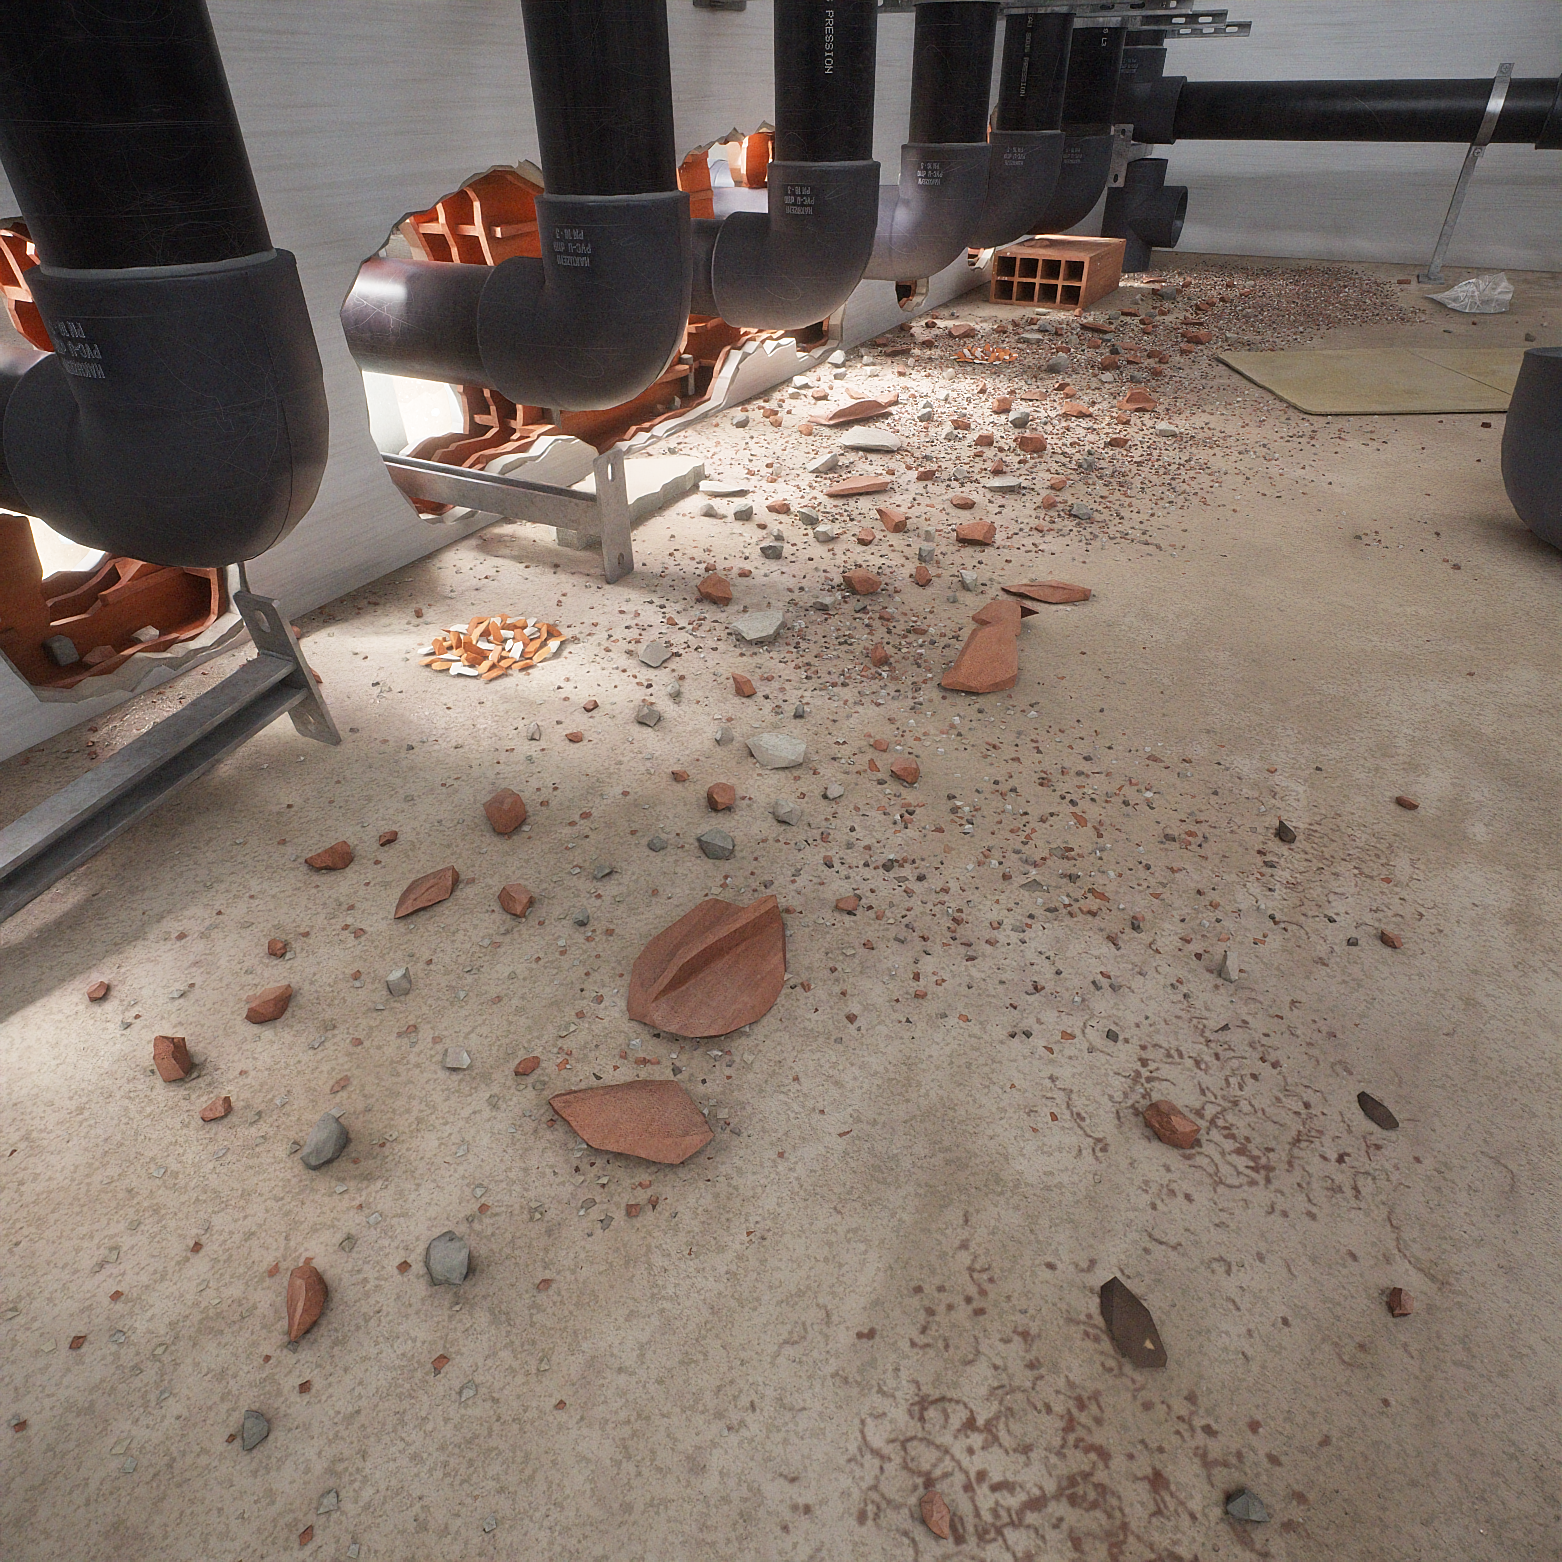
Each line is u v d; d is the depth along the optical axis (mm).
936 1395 359
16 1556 323
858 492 1135
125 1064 485
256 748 716
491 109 937
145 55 449
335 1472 341
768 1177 432
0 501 651
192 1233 413
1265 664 803
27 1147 447
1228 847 613
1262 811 643
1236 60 2451
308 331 557
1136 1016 503
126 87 449
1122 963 534
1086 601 904
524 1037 496
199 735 619
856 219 1107
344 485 901
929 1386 362
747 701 764
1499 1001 509
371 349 970
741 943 533
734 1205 421
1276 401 1453
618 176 772
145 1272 400
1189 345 1707
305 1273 385
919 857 608
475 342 902
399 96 848
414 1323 382
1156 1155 438
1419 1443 345
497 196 1062
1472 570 951
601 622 878
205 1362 371
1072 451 1268
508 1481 339
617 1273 397
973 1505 331
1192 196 2636
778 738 697
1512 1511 329
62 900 584
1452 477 1171
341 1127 443
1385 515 1073
